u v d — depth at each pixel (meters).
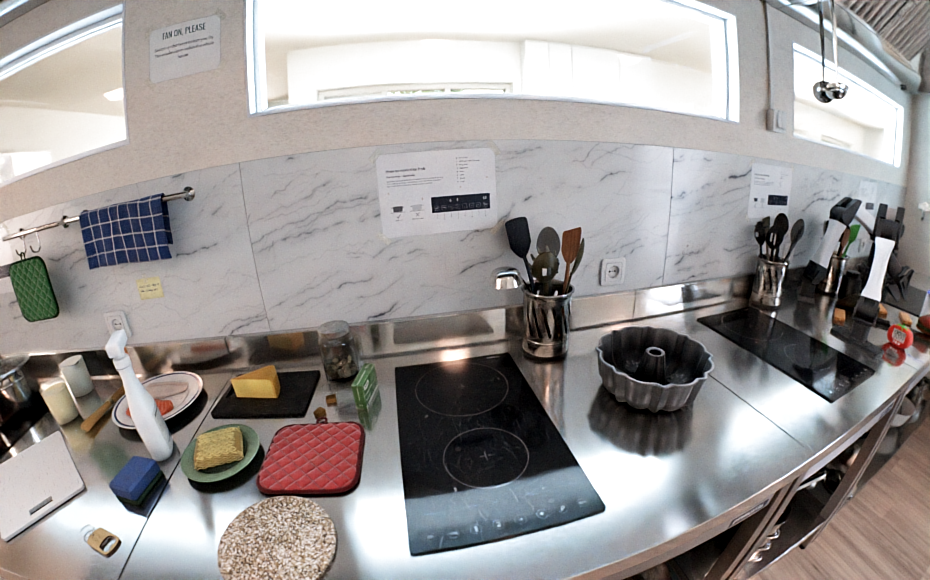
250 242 0.825
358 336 0.939
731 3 0.849
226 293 0.850
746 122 1.001
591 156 0.930
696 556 0.872
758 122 1.011
